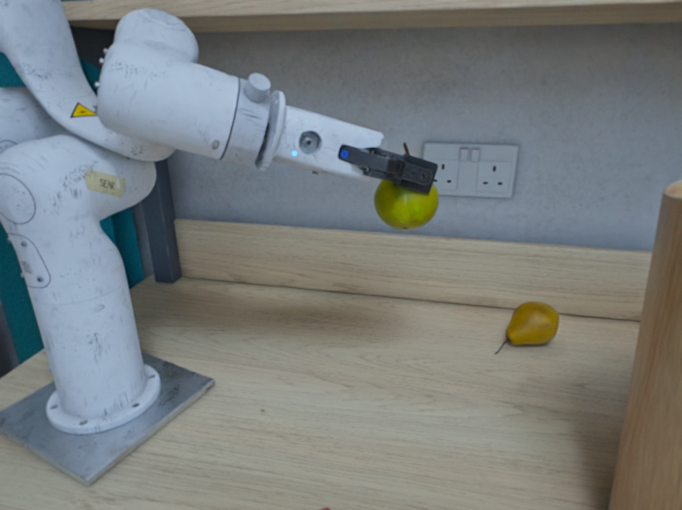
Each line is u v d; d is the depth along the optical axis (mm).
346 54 751
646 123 693
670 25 644
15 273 948
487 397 599
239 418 566
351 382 628
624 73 676
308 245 850
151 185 569
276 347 707
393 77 747
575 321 772
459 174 771
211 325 768
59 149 456
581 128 714
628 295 755
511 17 543
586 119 708
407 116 764
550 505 452
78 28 633
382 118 774
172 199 887
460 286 814
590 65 682
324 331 748
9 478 486
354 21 581
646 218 739
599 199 745
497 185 763
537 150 739
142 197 567
